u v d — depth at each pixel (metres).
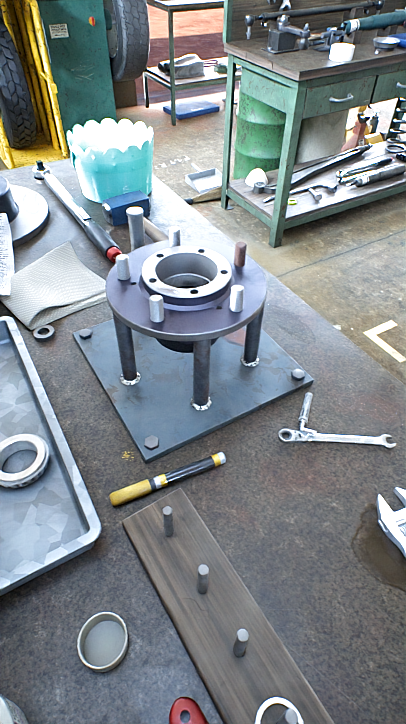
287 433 0.596
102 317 0.762
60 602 0.454
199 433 0.586
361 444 0.590
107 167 0.977
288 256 2.512
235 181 2.803
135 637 0.433
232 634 0.417
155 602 0.454
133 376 0.639
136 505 0.526
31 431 0.593
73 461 0.520
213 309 0.549
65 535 0.497
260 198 2.648
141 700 0.401
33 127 3.195
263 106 2.752
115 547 0.492
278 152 2.942
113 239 0.937
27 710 0.396
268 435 0.597
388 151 3.121
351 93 2.174
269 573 0.475
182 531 0.482
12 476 0.524
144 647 0.428
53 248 0.909
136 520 0.490
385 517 0.507
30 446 0.566
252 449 0.582
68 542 0.492
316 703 0.384
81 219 0.943
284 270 2.416
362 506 0.530
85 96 3.444
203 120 4.022
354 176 2.826
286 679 0.394
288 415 0.621
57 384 0.655
